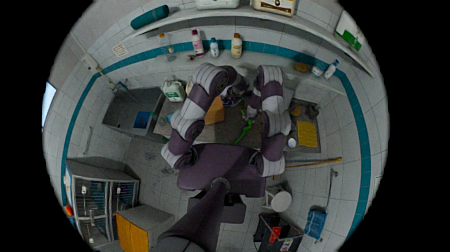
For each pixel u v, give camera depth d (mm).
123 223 783
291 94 897
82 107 886
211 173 502
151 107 1656
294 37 457
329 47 373
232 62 628
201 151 547
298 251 442
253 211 1403
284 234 826
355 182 283
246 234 1243
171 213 1494
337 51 353
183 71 976
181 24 529
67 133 621
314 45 433
